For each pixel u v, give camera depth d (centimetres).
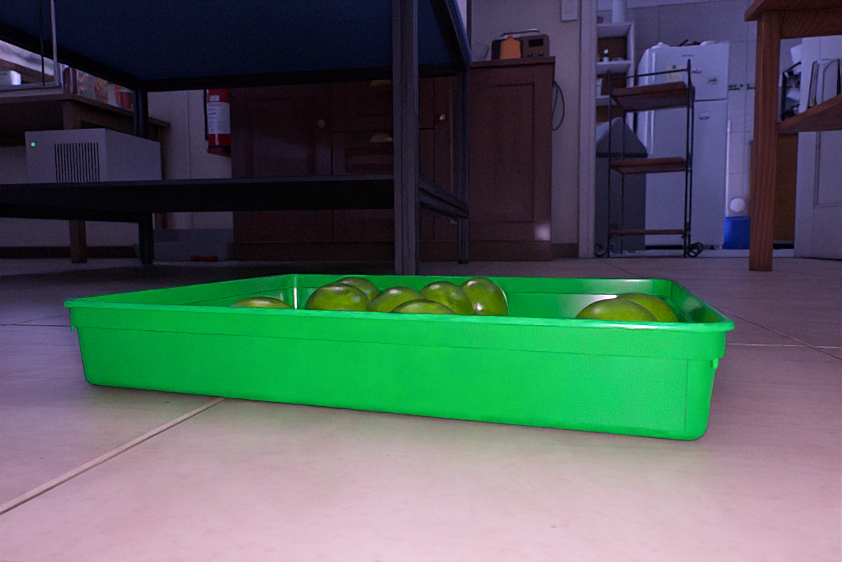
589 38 277.4
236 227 274.5
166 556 19.0
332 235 265.1
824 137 245.7
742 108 473.7
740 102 473.7
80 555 19.1
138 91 247.3
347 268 203.1
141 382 39.2
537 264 221.8
